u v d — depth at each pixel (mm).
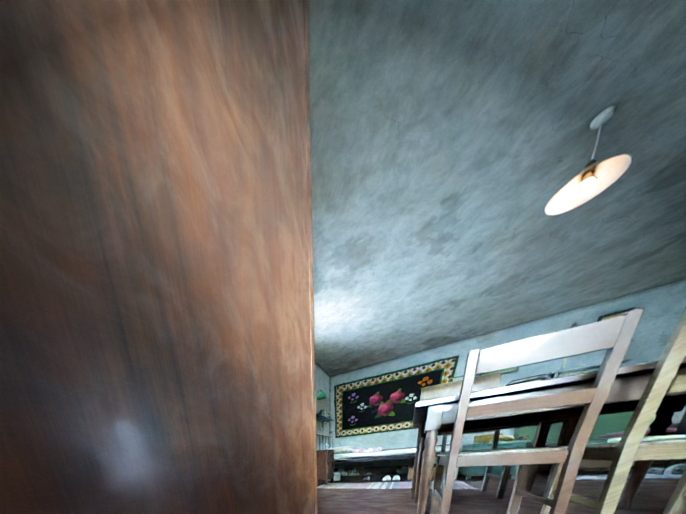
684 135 1177
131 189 140
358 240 1621
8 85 97
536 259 1905
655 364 712
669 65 949
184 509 197
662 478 2007
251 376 259
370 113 1022
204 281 193
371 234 1584
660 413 1101
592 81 977
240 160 214
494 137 1132
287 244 298
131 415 153
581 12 817
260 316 263
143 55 139
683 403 1024
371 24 811
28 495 114
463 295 2288
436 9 792
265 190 249
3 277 101
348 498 2173
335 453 3655
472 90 978
